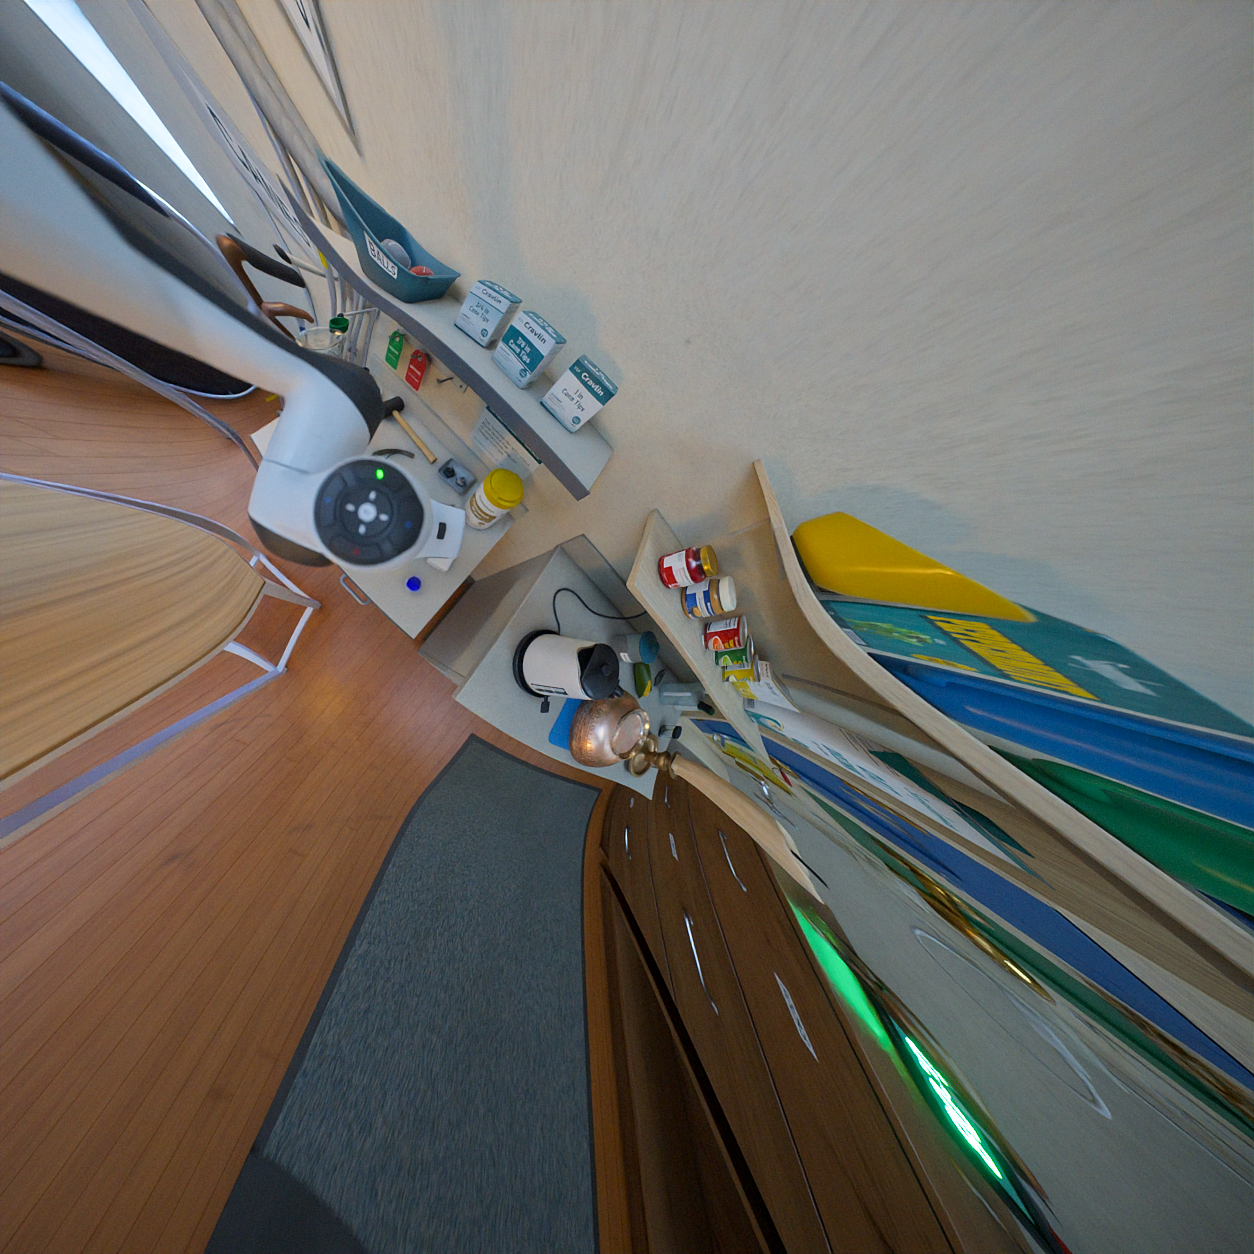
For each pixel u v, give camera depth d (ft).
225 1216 2.231
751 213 0.687
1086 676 0.827
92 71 2.072
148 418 2.940
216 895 2.226
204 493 2.887
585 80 0.741
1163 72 0.592
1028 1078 3.185
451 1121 2.715
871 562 0.720
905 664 1.076
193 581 1.135
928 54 0.605
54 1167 2.052
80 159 1.799
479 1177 2.781
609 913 3.821
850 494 0.923
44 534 1.062
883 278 0.678
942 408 0.758
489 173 0.914
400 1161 2.559
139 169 2.511
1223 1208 3.004
